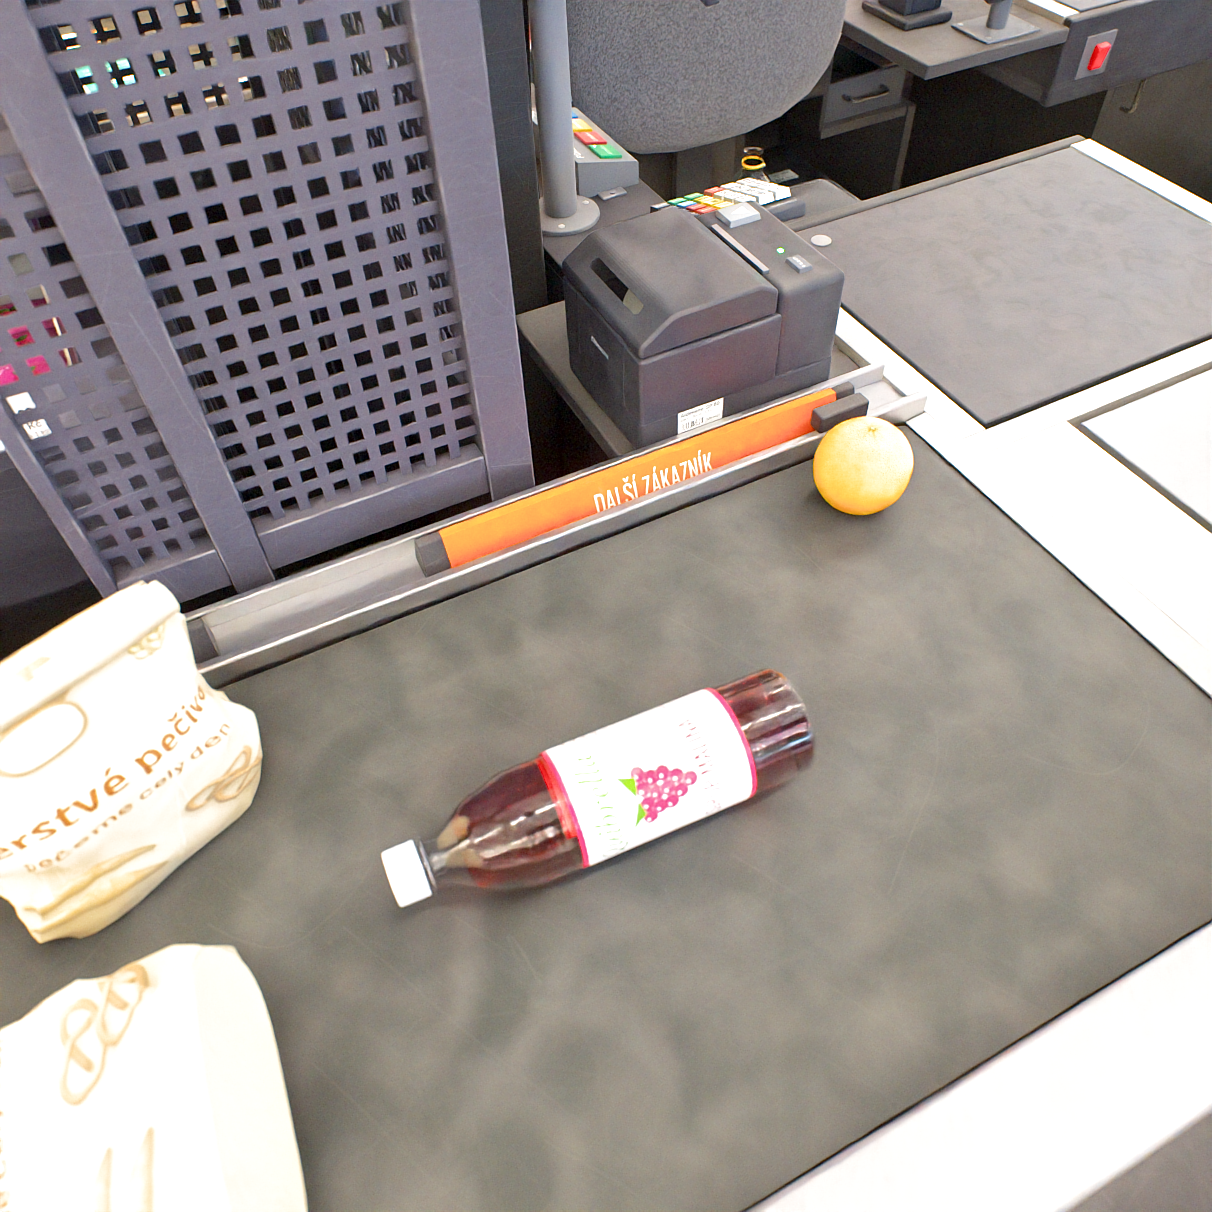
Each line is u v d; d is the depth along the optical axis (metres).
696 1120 0.505
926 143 2.443
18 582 1.058
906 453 0.745
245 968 0.509
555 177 1.085
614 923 0.574
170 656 0.537
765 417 0.817
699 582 0.744
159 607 0.518
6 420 0.584
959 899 0.577
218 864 0.606
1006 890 0.580
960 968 0.551
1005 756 0.638
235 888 0.595
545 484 0.799
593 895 0.586
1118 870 0.586
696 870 0.594
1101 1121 0.482
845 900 0.579
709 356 0.793
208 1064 0.436
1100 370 0.892
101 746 0.515
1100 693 0.668
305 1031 0.540
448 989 0.552
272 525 0.738
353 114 0.567
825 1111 0.506
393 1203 0.486
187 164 0.545
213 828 0.602
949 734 0.650
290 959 0.566
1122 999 0.519
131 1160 0.410
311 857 0.607
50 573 1.068
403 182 0.608
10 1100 0.431
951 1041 0.526
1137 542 0.754
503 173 0.976
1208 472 0.801
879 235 1.052
